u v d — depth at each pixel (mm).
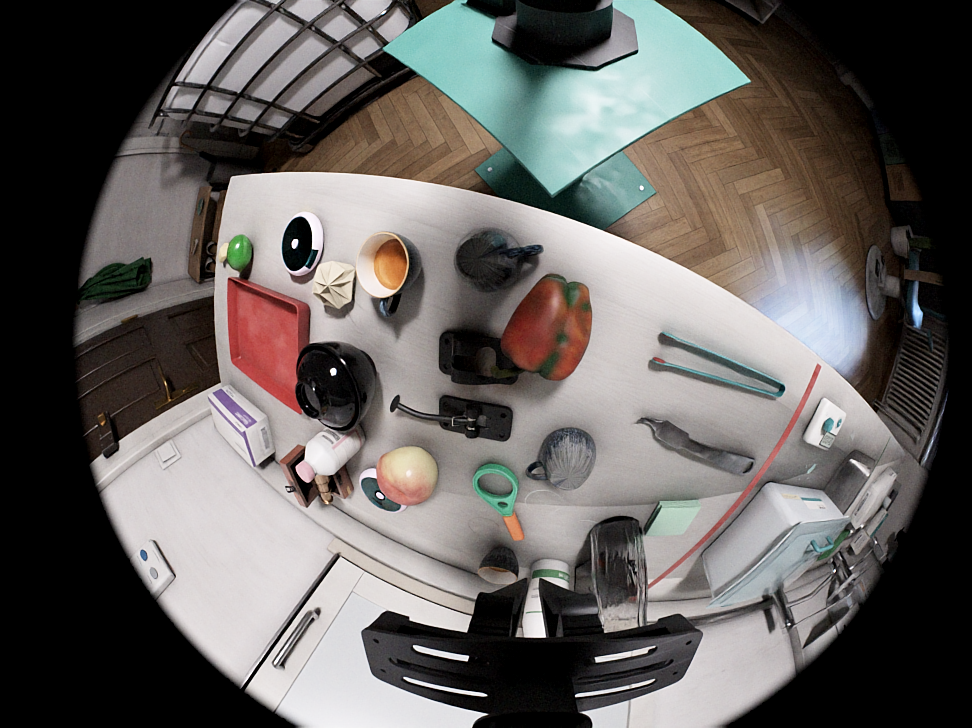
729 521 325
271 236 328
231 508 311
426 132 1055
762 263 946
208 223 1060
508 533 389
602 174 992
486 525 391
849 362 888
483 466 351
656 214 1006
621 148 267
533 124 275
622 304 278
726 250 977
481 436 338
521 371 260
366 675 156
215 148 775
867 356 817
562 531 371
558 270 280
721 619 307
